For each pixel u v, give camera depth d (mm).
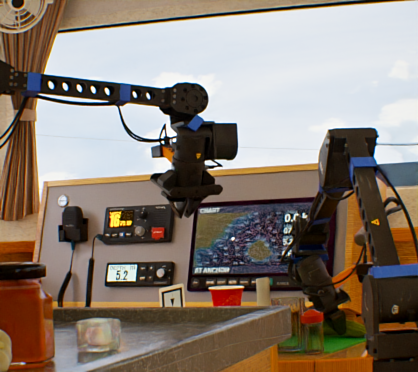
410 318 1493
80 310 1167
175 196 1961
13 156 3017
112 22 2991
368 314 1516
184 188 1965
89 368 617
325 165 1821
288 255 2527
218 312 1110
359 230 2364
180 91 1956
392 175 3192
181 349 762
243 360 967
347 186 1860
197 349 797
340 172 1829
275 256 2542
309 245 2262
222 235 2625
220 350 854
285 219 2558
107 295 2745
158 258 2706
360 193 1672
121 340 937
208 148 1988
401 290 1495
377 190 1675
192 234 2667
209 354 825
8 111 3089
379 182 2675
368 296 1514
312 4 2837
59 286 2823
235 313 1103
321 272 2213
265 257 2553
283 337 1065
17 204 3014
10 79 1820
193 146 1964
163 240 2692
